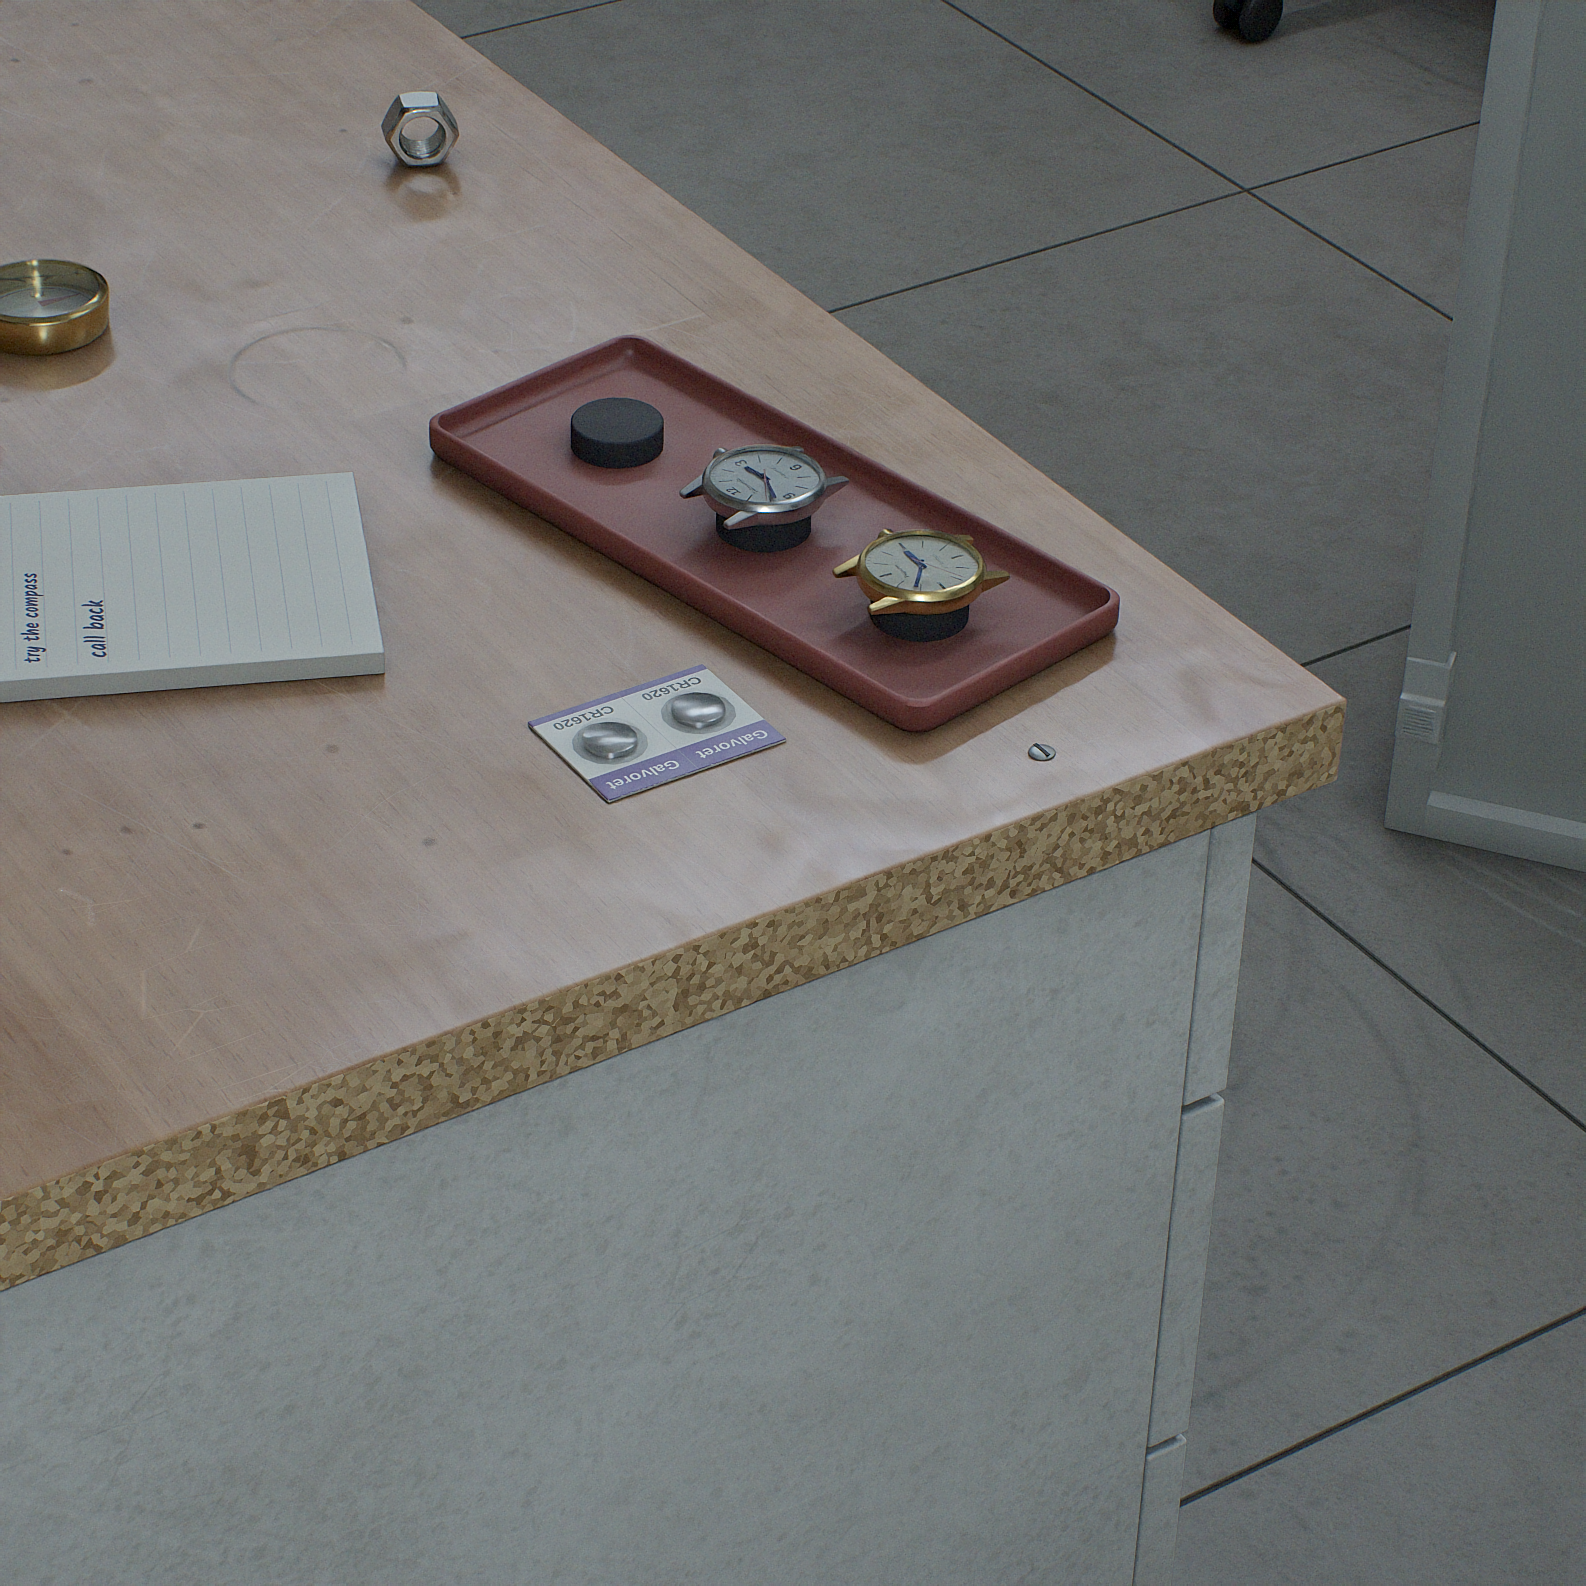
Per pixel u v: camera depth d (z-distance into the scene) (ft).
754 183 11.071
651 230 4.636
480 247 4.591
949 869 3.666
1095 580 3.958
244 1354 3.541
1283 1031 8.030
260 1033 3.403
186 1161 3.315
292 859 3.609
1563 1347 7.292
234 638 3.858
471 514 4.108
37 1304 3.371
